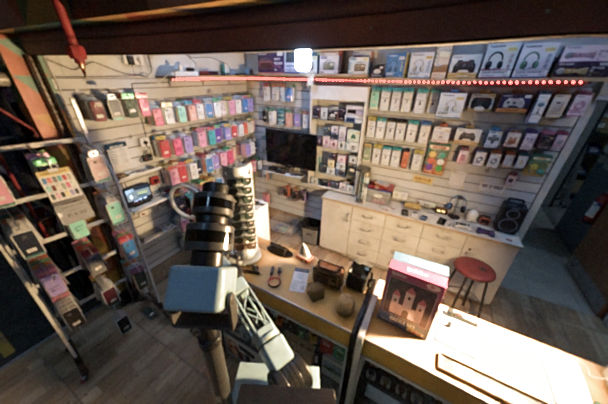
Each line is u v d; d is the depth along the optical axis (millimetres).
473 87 2281
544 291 2928
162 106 2393
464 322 1331
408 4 609
